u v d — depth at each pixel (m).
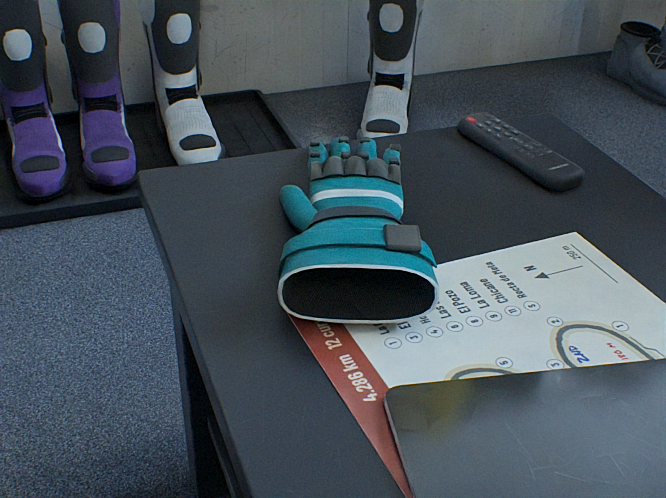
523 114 2.125
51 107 1.864
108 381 1.311
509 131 0.996
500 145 0.970
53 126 1.825
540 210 0.884
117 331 1.410
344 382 0.665
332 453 0.605
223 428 0.644
